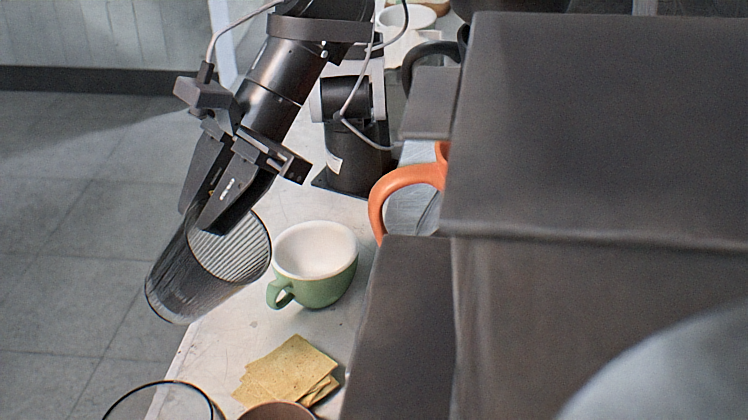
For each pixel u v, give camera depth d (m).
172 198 2.609
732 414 0.229
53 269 2.381
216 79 3.037
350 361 0.876
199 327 1.029
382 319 0.607
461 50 1.038
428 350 0.582
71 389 2.040
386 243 0.671
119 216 2.552
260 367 0.944
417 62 1.353
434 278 0.637
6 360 2.125
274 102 0.836
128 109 3.040
